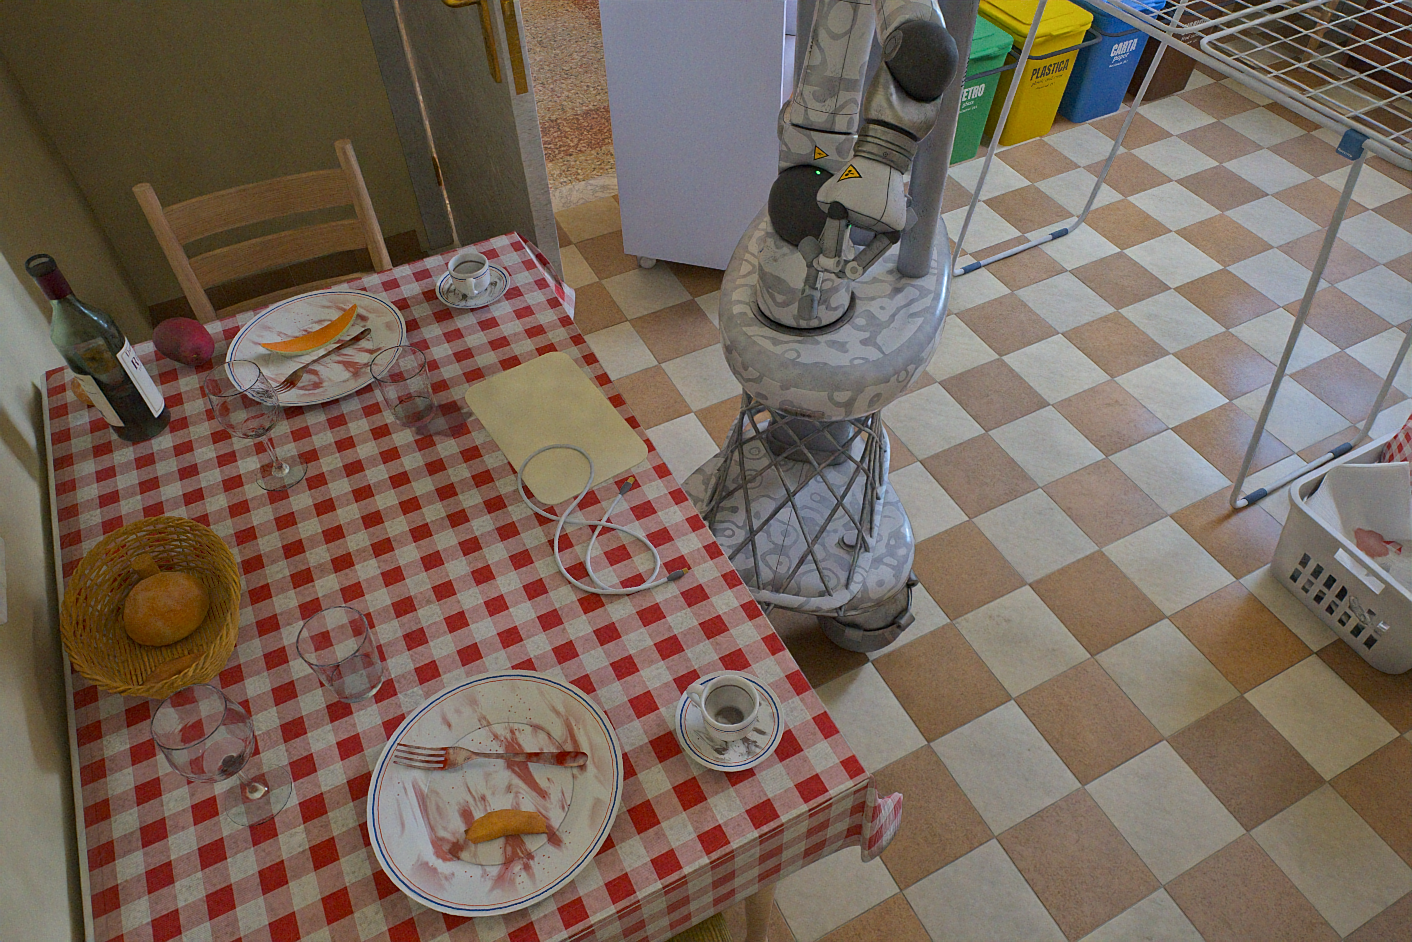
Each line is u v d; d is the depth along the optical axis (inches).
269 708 42.58
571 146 129.18
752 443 79.28
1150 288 107.65
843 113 49.06
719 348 102.31
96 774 40.70
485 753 40.12
